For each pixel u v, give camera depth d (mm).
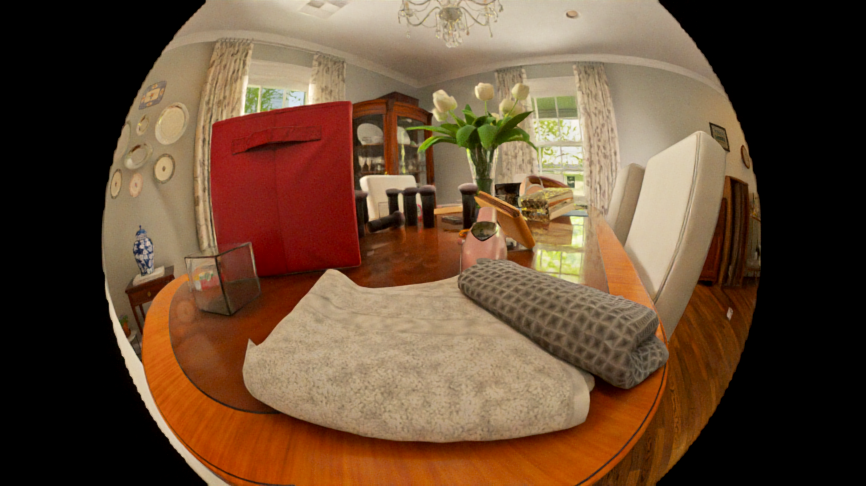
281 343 127
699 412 343
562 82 2204
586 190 2293
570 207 881
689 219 209
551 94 2408
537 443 93
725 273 1146
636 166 660
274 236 367
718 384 367
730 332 628
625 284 265
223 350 164
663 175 335
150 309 194
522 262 400
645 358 119
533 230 670
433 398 108
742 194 824
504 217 450
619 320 115
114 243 520
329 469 80
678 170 249
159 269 861
